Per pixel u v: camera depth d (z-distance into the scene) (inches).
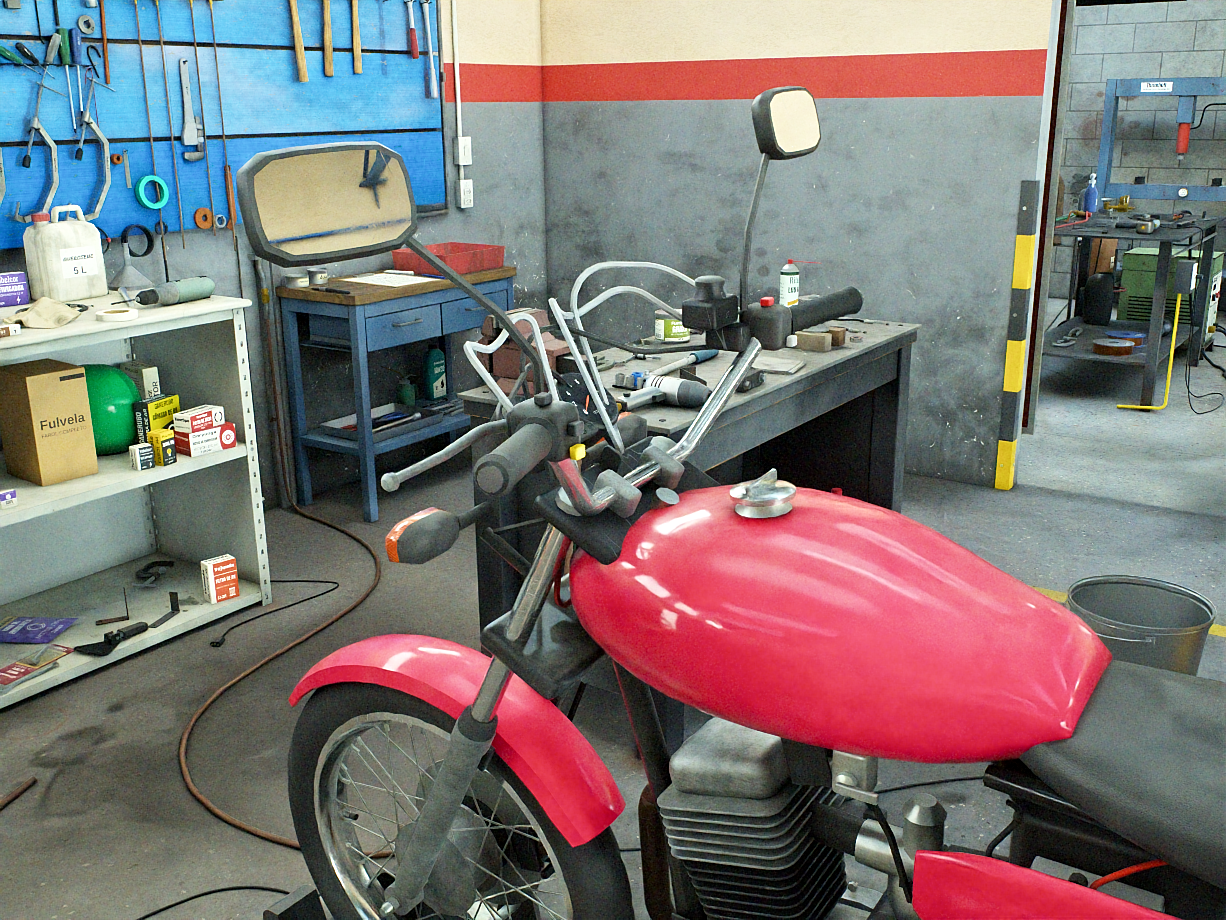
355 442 176.80
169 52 153.44
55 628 135.19
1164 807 38.04
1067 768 40.16
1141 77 339.41
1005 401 183.88
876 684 41.74
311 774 70.38
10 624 136.12
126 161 150.78
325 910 91.08
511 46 210.34
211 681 127.63
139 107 151.20
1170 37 332.88
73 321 124.12
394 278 180.83
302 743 69.29
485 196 210.91
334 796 71.19
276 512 180.61
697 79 200.60
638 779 108.28
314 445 178.81
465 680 60.62
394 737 115.92
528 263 223.74
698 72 200.18
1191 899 41.60
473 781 68.10
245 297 171.91
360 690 64.74
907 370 145.02
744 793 50.72
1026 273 177.41
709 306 53.57
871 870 95.14
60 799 106.10
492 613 117.84
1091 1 259.36
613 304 221.59
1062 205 359.83
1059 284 365.99
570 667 53.14
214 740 115.72
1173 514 175.65
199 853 98.21
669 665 45.63
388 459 201.23
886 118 183.91
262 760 112.09
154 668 130.73
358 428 172.20
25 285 134.85
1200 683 43.99
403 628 140.07
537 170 221.63
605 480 49.89
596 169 216.49
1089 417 229.55
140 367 145.99
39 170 141.86
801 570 44.24
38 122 139.33
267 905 91.72
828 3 184.71
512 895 69.26
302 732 68.99
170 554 157.94
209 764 111.50
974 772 108.84
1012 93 172.52
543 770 58.31
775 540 45.88
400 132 190.06
